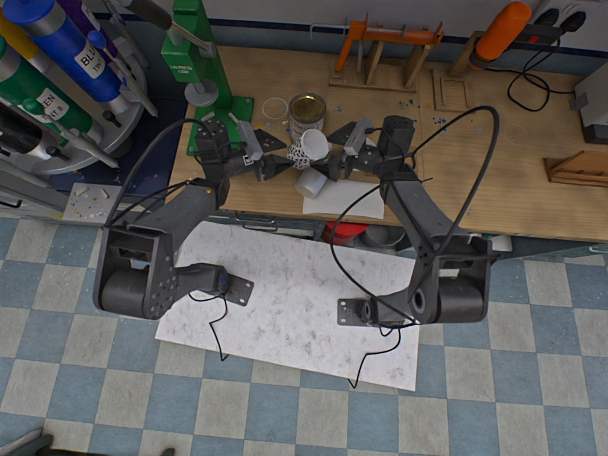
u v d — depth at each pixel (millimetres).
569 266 1640
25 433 1367
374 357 666
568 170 780
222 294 631
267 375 1459
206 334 677
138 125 1077
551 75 921
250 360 1479
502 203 786
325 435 1384
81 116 670
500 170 816
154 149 1048
